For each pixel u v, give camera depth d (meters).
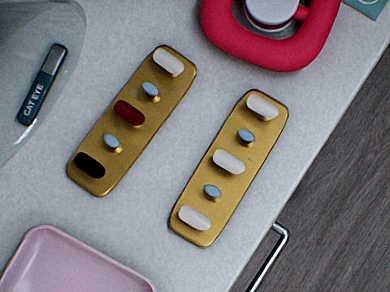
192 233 0.927
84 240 0.933
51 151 0.944
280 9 0.929
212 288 0.927
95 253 0.912
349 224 1.705
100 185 0.933
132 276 0.918
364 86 1.739
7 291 0.921
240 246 0.933
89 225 0.935
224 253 0.932
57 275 0.925
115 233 0.934
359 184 1.715
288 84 0.954
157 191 0.940
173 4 0.965
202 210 0.930
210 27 0.931
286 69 0.932
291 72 0.956
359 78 0.955
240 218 0.936
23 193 0.939
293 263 1.696
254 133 0.940
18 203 0.938
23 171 0.942
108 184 0.933
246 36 0.929
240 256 0.931
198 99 0.952
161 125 0.943
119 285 0.924
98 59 0.957
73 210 0.937
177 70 0.926
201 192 0.933
